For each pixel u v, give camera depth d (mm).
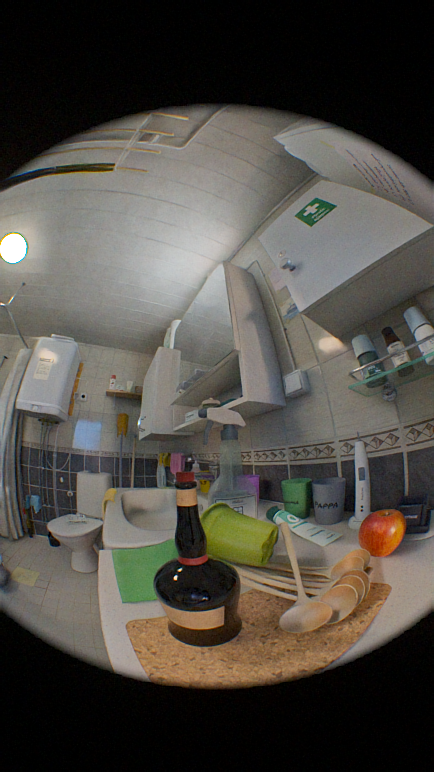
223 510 207
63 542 621
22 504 858
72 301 1131
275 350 573
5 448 811
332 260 234
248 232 782
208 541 168
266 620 60
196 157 271
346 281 218
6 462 799
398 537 92
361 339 265
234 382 699
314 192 219
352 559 105
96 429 1572
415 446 202
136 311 1417
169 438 1231
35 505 913
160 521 604
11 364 1189
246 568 148
